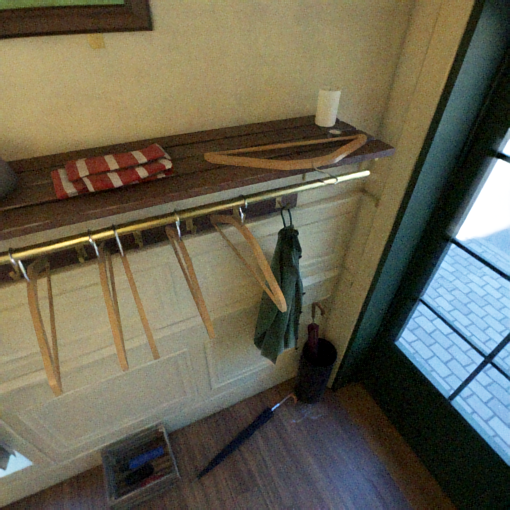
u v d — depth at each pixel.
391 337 1.813
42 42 0.651
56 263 0.948
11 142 0.734
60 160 0.747
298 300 1.372
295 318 1.457
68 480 1.775
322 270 1.619
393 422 2.023
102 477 1.791
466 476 1.598
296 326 1.560
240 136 0.876
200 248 1.180
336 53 0.947
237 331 1.611
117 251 1.016
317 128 0.936
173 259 1.156
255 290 1.479
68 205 0.605
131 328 1.268
